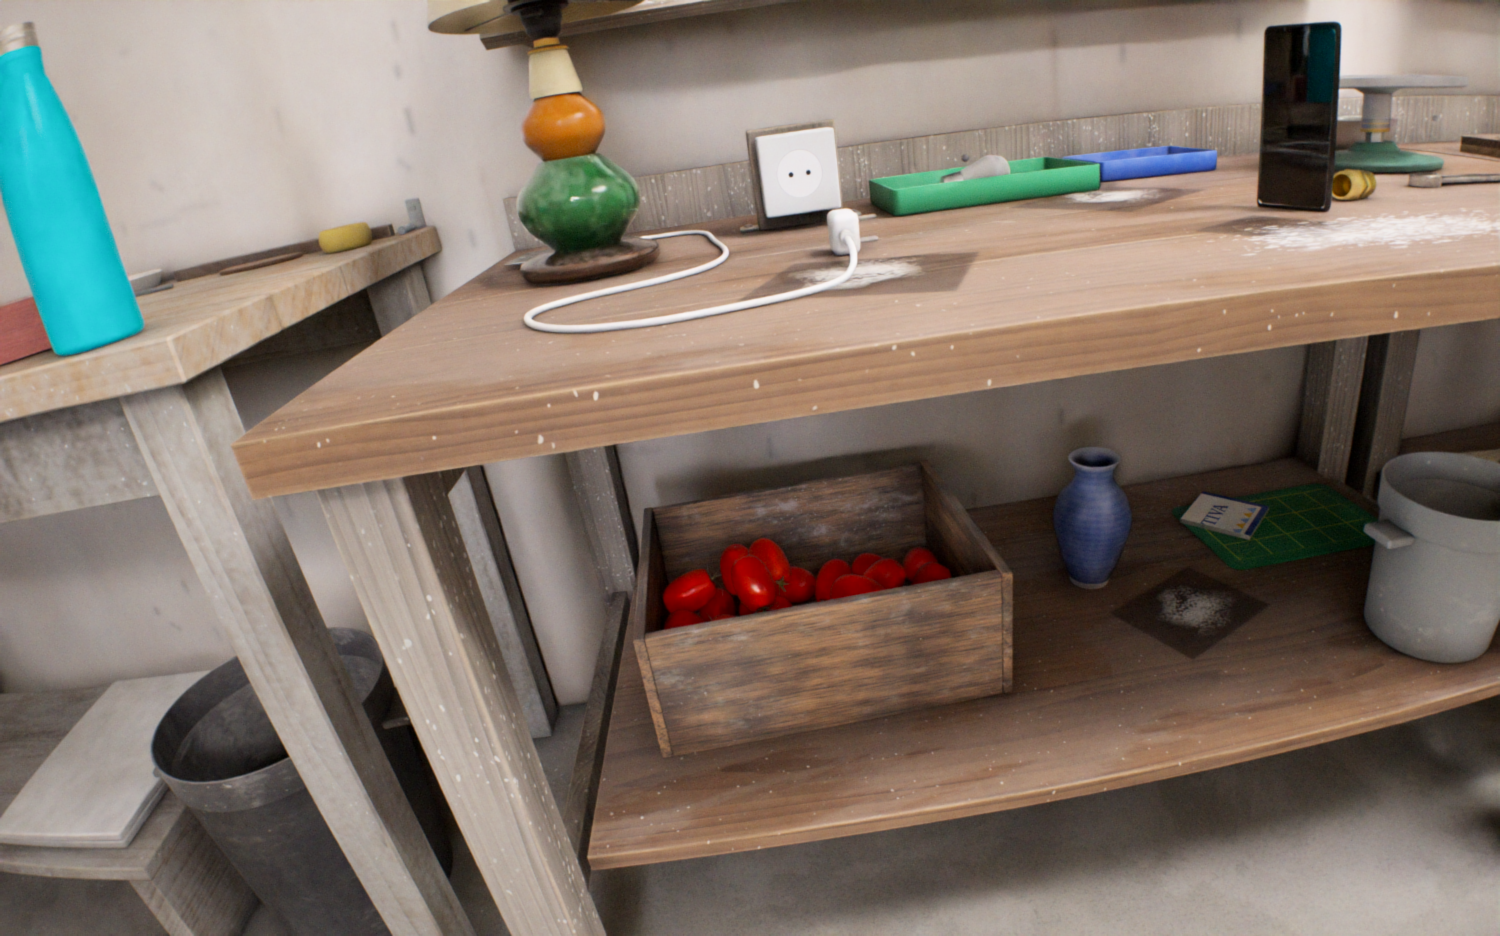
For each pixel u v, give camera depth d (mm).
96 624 1284
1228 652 872
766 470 1247
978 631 831
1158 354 441
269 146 1002
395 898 796
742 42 998
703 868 1056
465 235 1072
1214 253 525
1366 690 778
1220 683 830
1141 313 430
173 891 897
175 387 560
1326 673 813
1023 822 1052
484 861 624
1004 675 859
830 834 746
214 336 568
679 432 441
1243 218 631
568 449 441
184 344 532
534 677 1292
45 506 611
